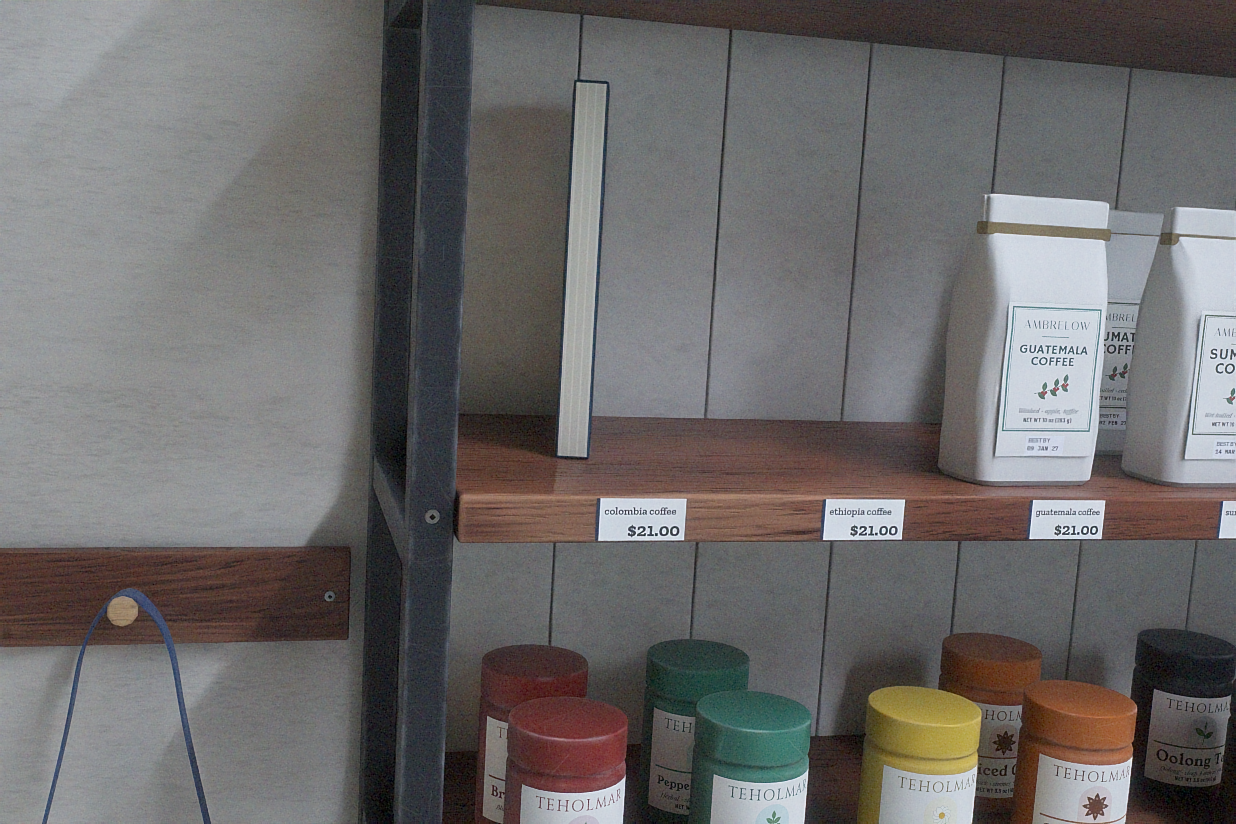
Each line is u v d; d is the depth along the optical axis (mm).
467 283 1019
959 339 868
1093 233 861
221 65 965
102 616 982
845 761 1097
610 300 1048
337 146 993
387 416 993
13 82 933
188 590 994
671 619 1100
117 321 973
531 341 1038
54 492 979
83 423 977
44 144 944
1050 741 905
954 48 1075
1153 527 847
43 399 968
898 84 1081
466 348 1026
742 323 1078
